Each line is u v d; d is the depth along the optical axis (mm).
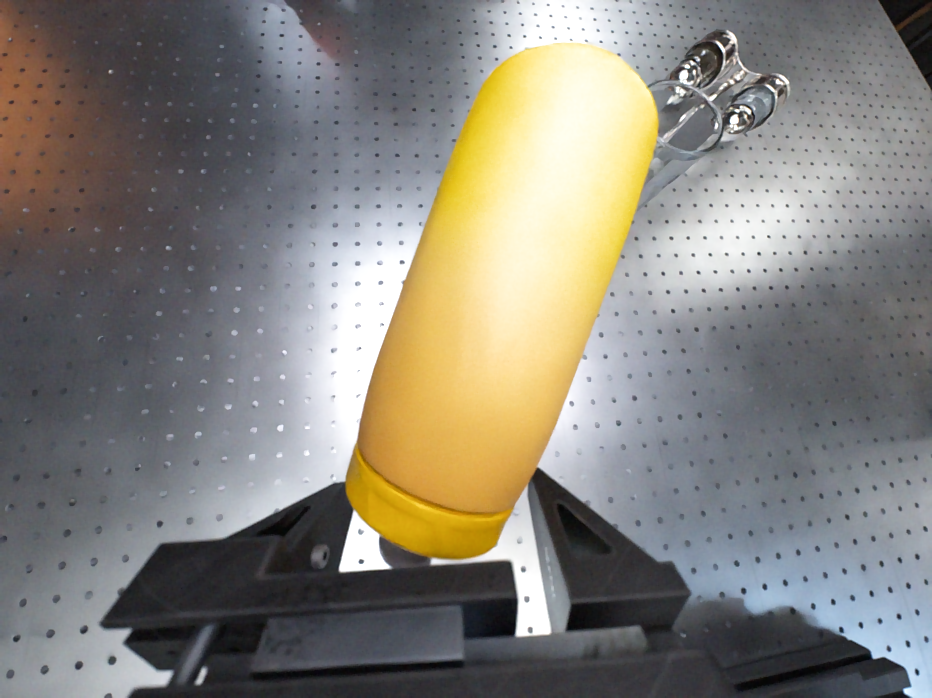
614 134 90
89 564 264
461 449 89
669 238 415
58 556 263
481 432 89
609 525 99
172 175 359
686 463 339
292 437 305
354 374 326
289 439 304
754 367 376
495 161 92
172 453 291
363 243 363
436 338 92
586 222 90
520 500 312
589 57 89
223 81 398
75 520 271
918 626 321
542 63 92
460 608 64
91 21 401
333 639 60
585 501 328
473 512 95
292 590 66
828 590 321
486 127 97
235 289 335
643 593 82
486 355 88
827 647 304
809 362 386
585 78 88
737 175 450
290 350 325
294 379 319
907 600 327
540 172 88
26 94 366
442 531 93
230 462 294
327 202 371
